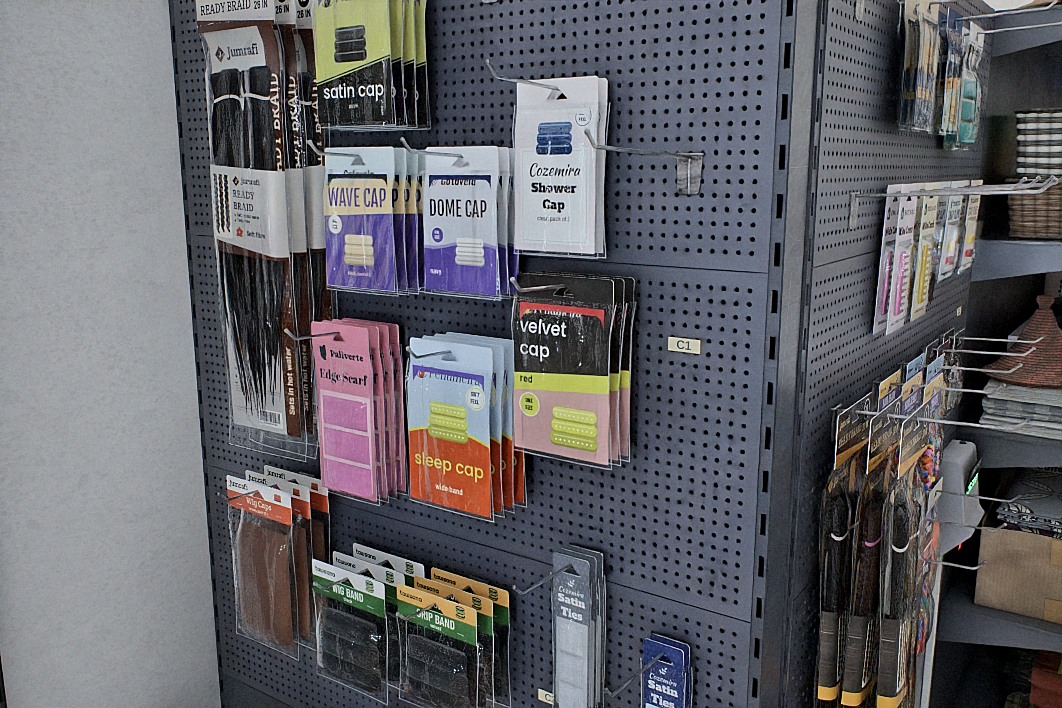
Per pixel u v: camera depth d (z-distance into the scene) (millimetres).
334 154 1130
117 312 1470
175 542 1607
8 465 1356
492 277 1094
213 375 1555
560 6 1060
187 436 1603
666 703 1099
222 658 1678
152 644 1592
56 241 1377
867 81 1114
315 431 1427
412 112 1151
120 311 1474
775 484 1016
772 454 1001
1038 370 1817
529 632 1242
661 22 992
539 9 1076
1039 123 1768
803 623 1151
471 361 1105
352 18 1127
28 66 1317
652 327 1059
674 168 1011
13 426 1356
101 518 1487
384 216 1148
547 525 1194
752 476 1017
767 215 960
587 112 1016
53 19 1338
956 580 2084
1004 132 1973
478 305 1201
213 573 1654
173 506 1595
